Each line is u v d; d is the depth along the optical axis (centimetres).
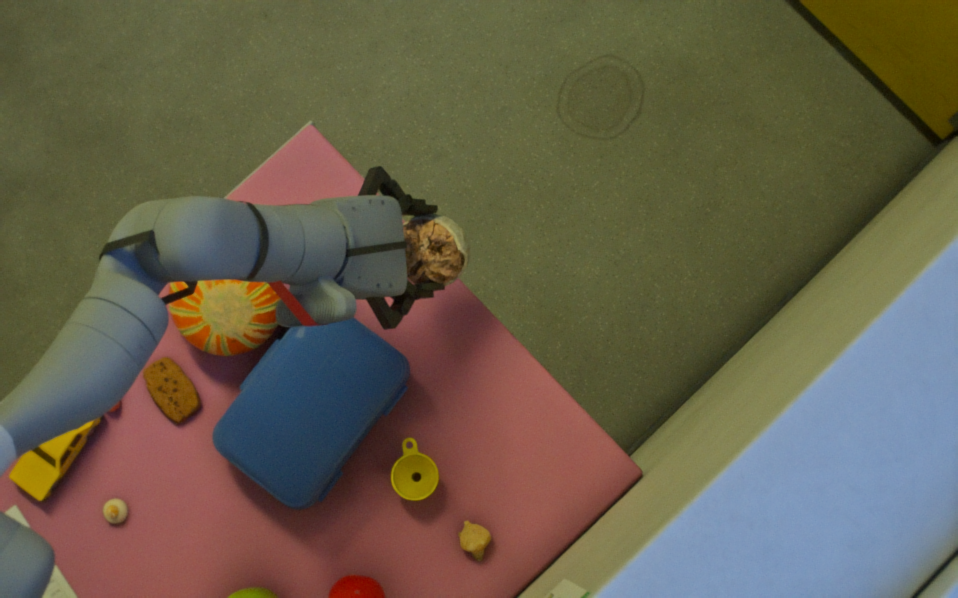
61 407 88.0
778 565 63.0
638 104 220.5
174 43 223.5
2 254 216.9
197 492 136.0
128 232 98.5
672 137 219.4
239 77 222.1
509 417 137.1
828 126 219.5
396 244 119.7
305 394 130.3
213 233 96.6
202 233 95.9
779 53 222.0
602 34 222.9
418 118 220.4
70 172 219.4
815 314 132.3
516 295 214.6
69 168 219.5
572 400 137.5
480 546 132.0
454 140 219.6
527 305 214.3
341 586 128.3
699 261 215.4
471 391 137.7
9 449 85.9
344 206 114.5
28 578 80.8
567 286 214.8
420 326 139.0
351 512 135.4
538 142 219.4
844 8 203.4
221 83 222.0
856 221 216.4
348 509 135.5
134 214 99.1
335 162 142.4
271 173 142.3
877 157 218.4
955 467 63.7
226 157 219.5
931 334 65.0
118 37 223.8
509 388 137.7
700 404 164.0
